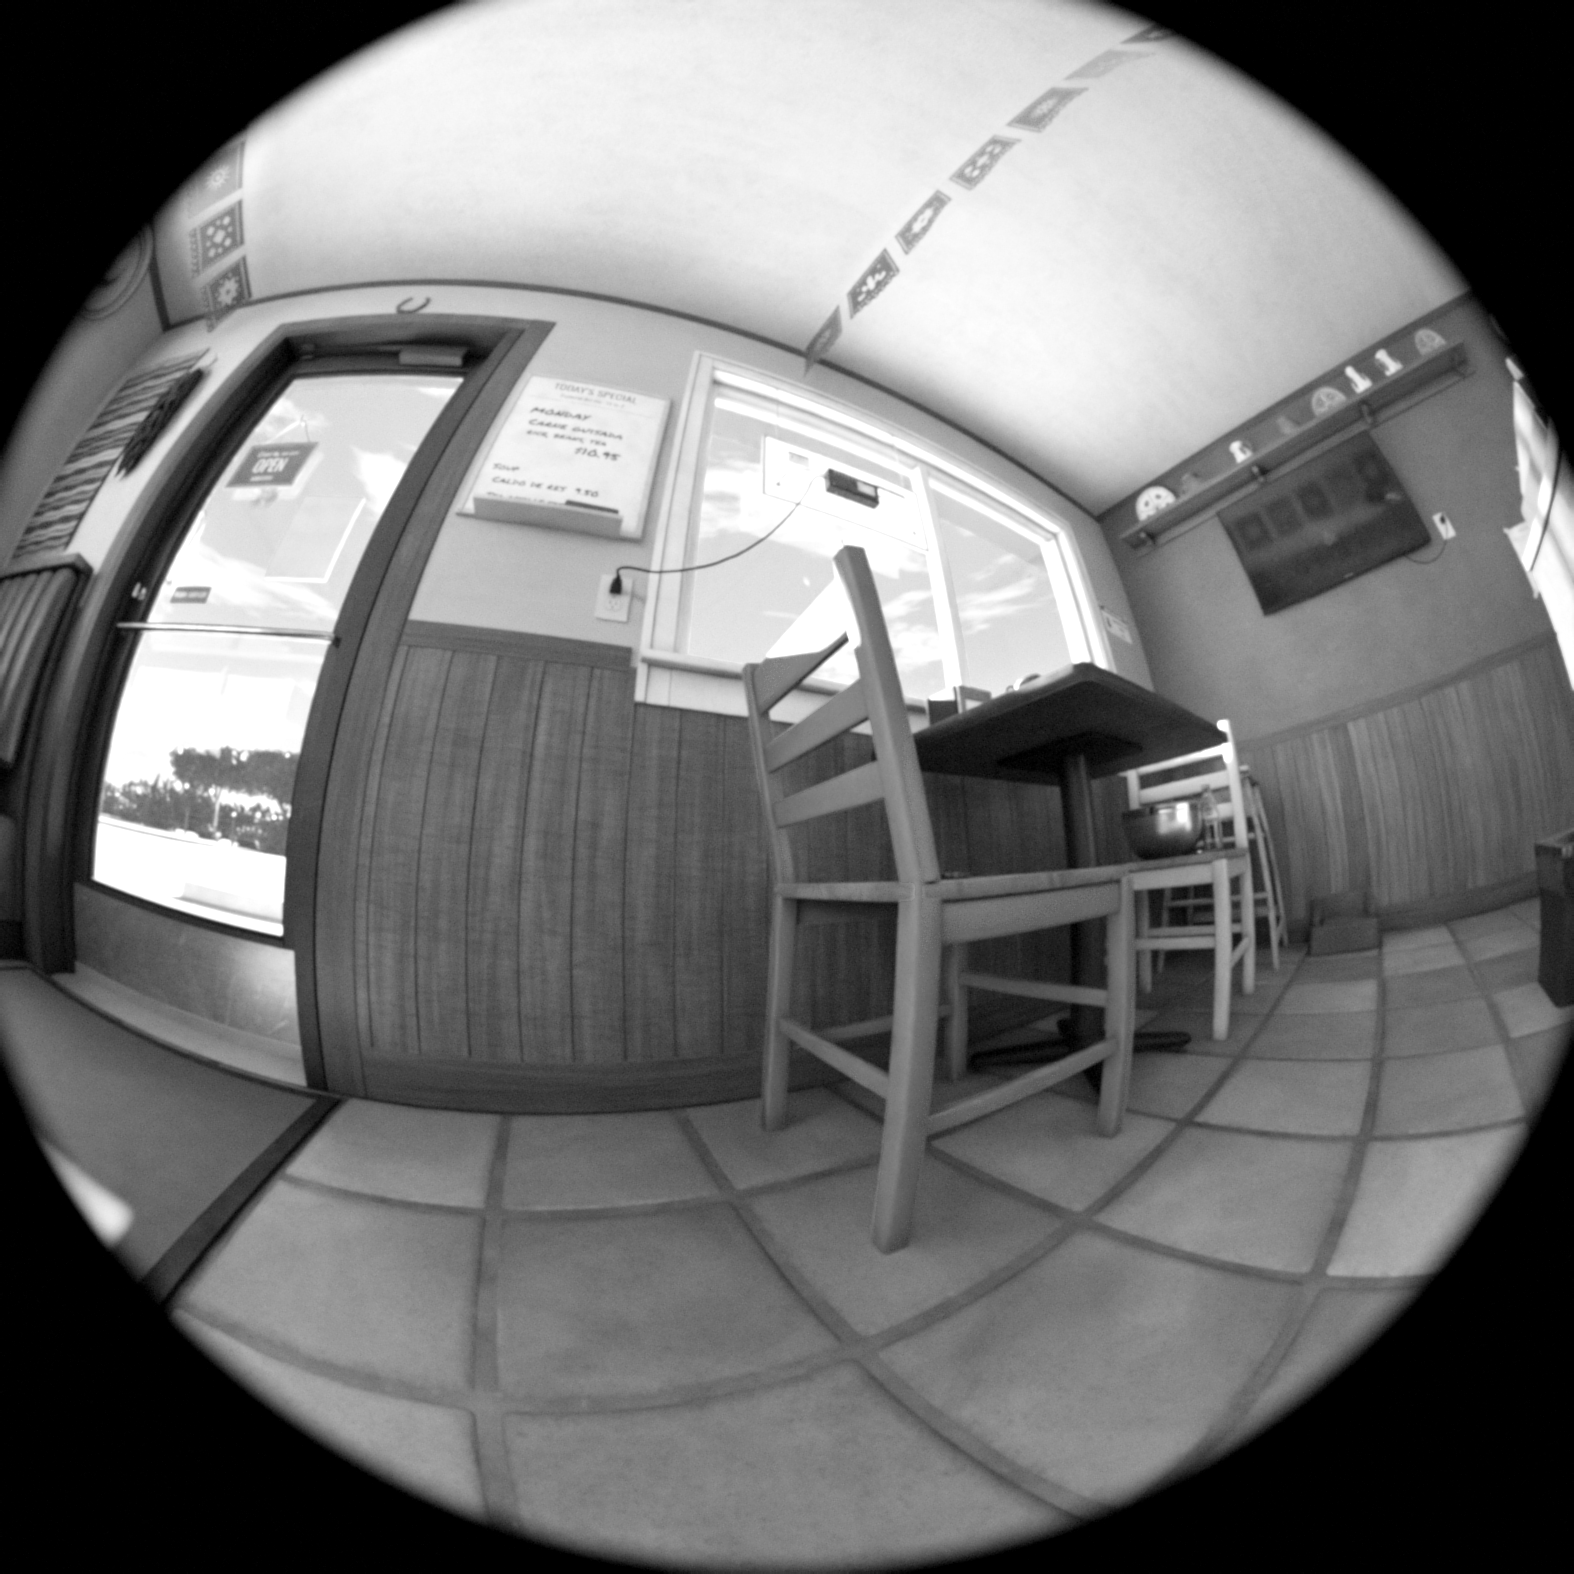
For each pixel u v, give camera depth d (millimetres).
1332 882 1120
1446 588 601
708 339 1341
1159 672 2020
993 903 515
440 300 921
